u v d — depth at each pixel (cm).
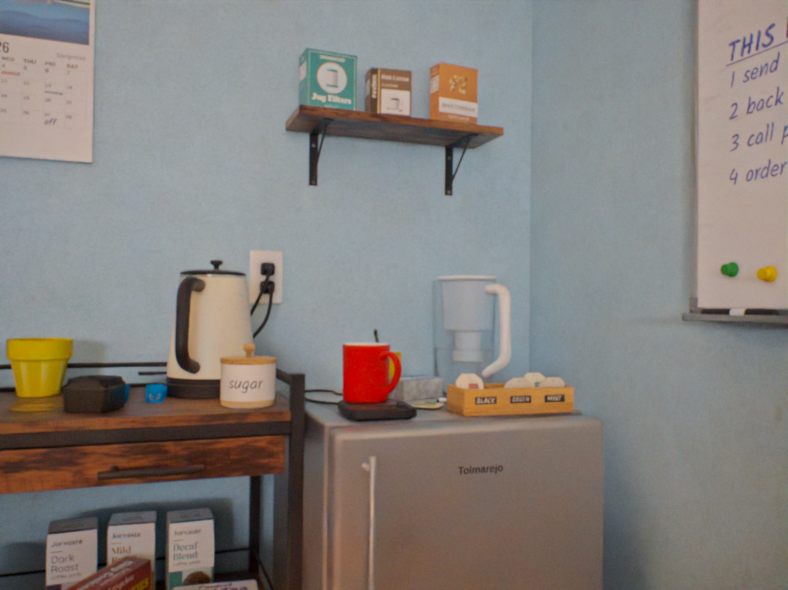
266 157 148.5
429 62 162.0
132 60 139.5
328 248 153.0
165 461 97.5
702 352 117.6
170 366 119.7
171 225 141.6
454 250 163.6
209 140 144.5
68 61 134.9
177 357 111.4
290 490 103.8
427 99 161.7
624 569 135.5
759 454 106.4
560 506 111.7
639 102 133.7
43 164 133.6
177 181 142.1
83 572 118.8
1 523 130.3
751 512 107.6
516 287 169.3
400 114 148.8
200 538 125.0
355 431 100.8
